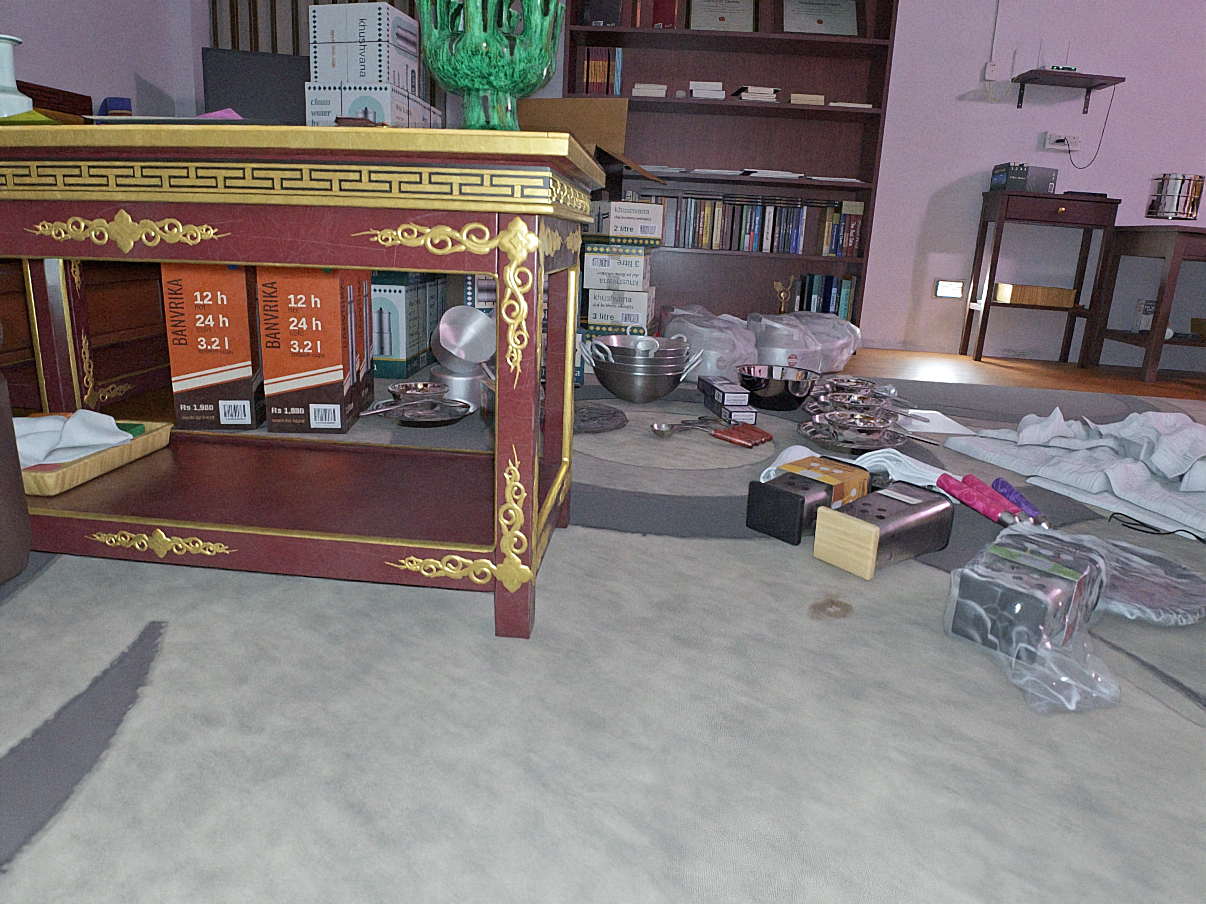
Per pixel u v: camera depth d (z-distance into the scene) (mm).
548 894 587
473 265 842
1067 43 3608
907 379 3091
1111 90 3650
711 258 4011
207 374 1805
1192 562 1311
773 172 3591
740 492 1577
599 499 1493
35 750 702
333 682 850
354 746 746
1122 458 1765
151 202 848
